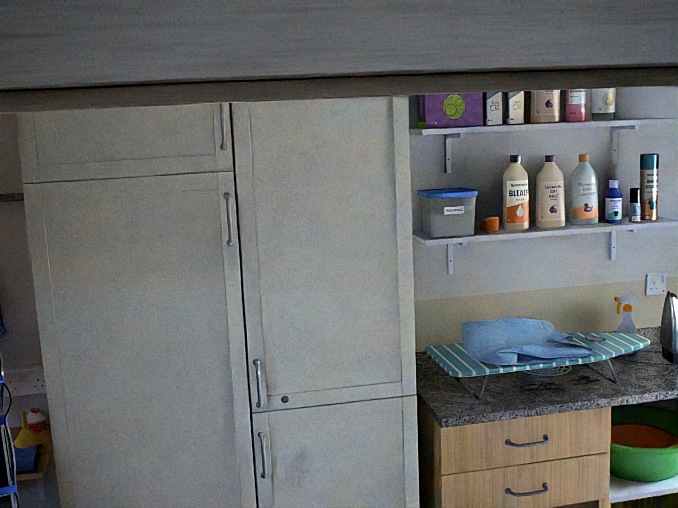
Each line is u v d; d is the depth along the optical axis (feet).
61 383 7.135
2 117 8.130
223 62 1.447
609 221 9.136
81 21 1.389
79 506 7.376
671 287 9.979
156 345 7.275
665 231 9.835
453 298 9.423
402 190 7.466
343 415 7.715
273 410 7.594
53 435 7.196
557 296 9.685
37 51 1.382
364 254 7.521
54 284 7.010
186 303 7.267
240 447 7.562
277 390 7.570
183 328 7.299
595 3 1.568
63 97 1.517
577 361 8.312
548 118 8.856
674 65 1.710
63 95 1.516
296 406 7.606
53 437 7.199
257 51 1.456
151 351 7.275
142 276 7.150
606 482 8.446
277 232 7.326
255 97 1.588
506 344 8.245
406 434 7.877
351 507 7.918
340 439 7.777
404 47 1.508
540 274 9.593
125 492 7.441
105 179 6.927
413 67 1.517
